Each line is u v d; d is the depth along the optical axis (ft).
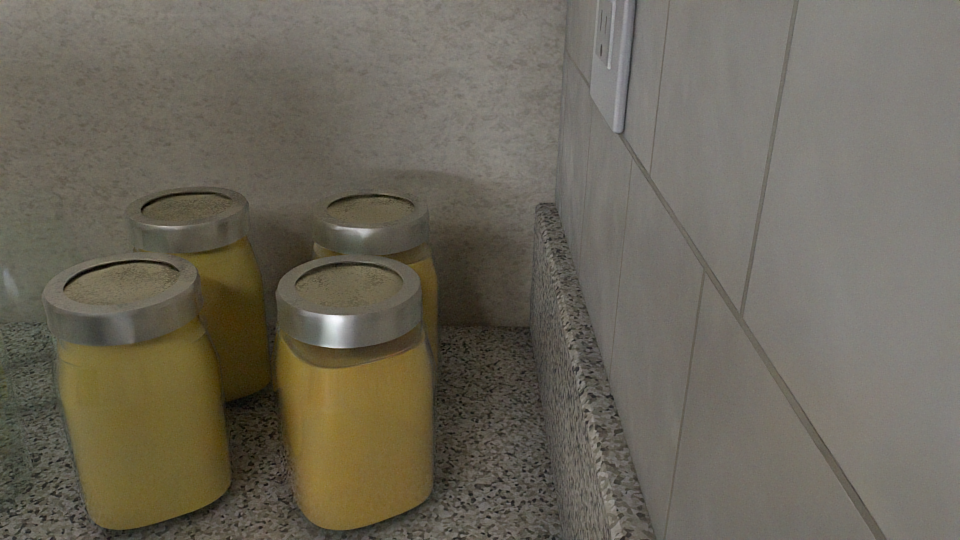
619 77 1.108
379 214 1.628
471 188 1.945
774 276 0.596
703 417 0.763
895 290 0.432
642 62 1.032
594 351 1.318
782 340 0.580
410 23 1.785
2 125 1.858
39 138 1.872
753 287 0.638
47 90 1.827
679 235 0.852
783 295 0.579
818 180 0.525
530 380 1.844
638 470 1.030
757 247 0.630
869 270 0.459
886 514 0.438
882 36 0.448
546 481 1.531
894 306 0.432
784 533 0.573
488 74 1.834
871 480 0.454
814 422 0.527
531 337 2.003
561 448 1.418
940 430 0.390
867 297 0.461
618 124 1.133
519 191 1.951
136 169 1.908
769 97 0.609
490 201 1.960
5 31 1.773
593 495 1.087
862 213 0.468
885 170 0.443
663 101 0.924
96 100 1.839
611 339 1.218
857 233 0.473
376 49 1.806
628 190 1.108
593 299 1.381
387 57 1.814
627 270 1.109
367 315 1.239
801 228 0.550
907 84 0.422
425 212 1.627
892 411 0.433
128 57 1.801
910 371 0.417
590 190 1.425
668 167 0.899
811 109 0.537
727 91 0.705
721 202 0.717
